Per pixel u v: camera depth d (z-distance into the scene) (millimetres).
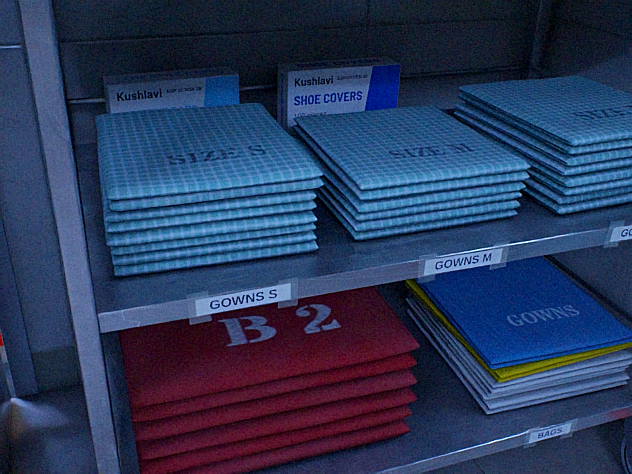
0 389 1218
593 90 1060
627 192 942
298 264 787
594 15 1252
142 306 706
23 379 1339
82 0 1065
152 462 891
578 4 1287
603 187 910
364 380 947
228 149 807
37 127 1131
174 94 1016
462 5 1285
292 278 759
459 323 1102
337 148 899
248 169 758
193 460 903
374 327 954
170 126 880
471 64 1350
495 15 1318
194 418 879
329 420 944
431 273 816
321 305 1001
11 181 1158
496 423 1048
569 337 1071
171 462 896
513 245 840
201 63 1172
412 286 1239
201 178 738
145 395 830
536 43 1304
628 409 1092
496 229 874
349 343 924
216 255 777
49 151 596
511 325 1097
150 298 719
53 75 568
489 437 1022
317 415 937
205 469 923
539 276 1235
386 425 1001
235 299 739
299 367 889
